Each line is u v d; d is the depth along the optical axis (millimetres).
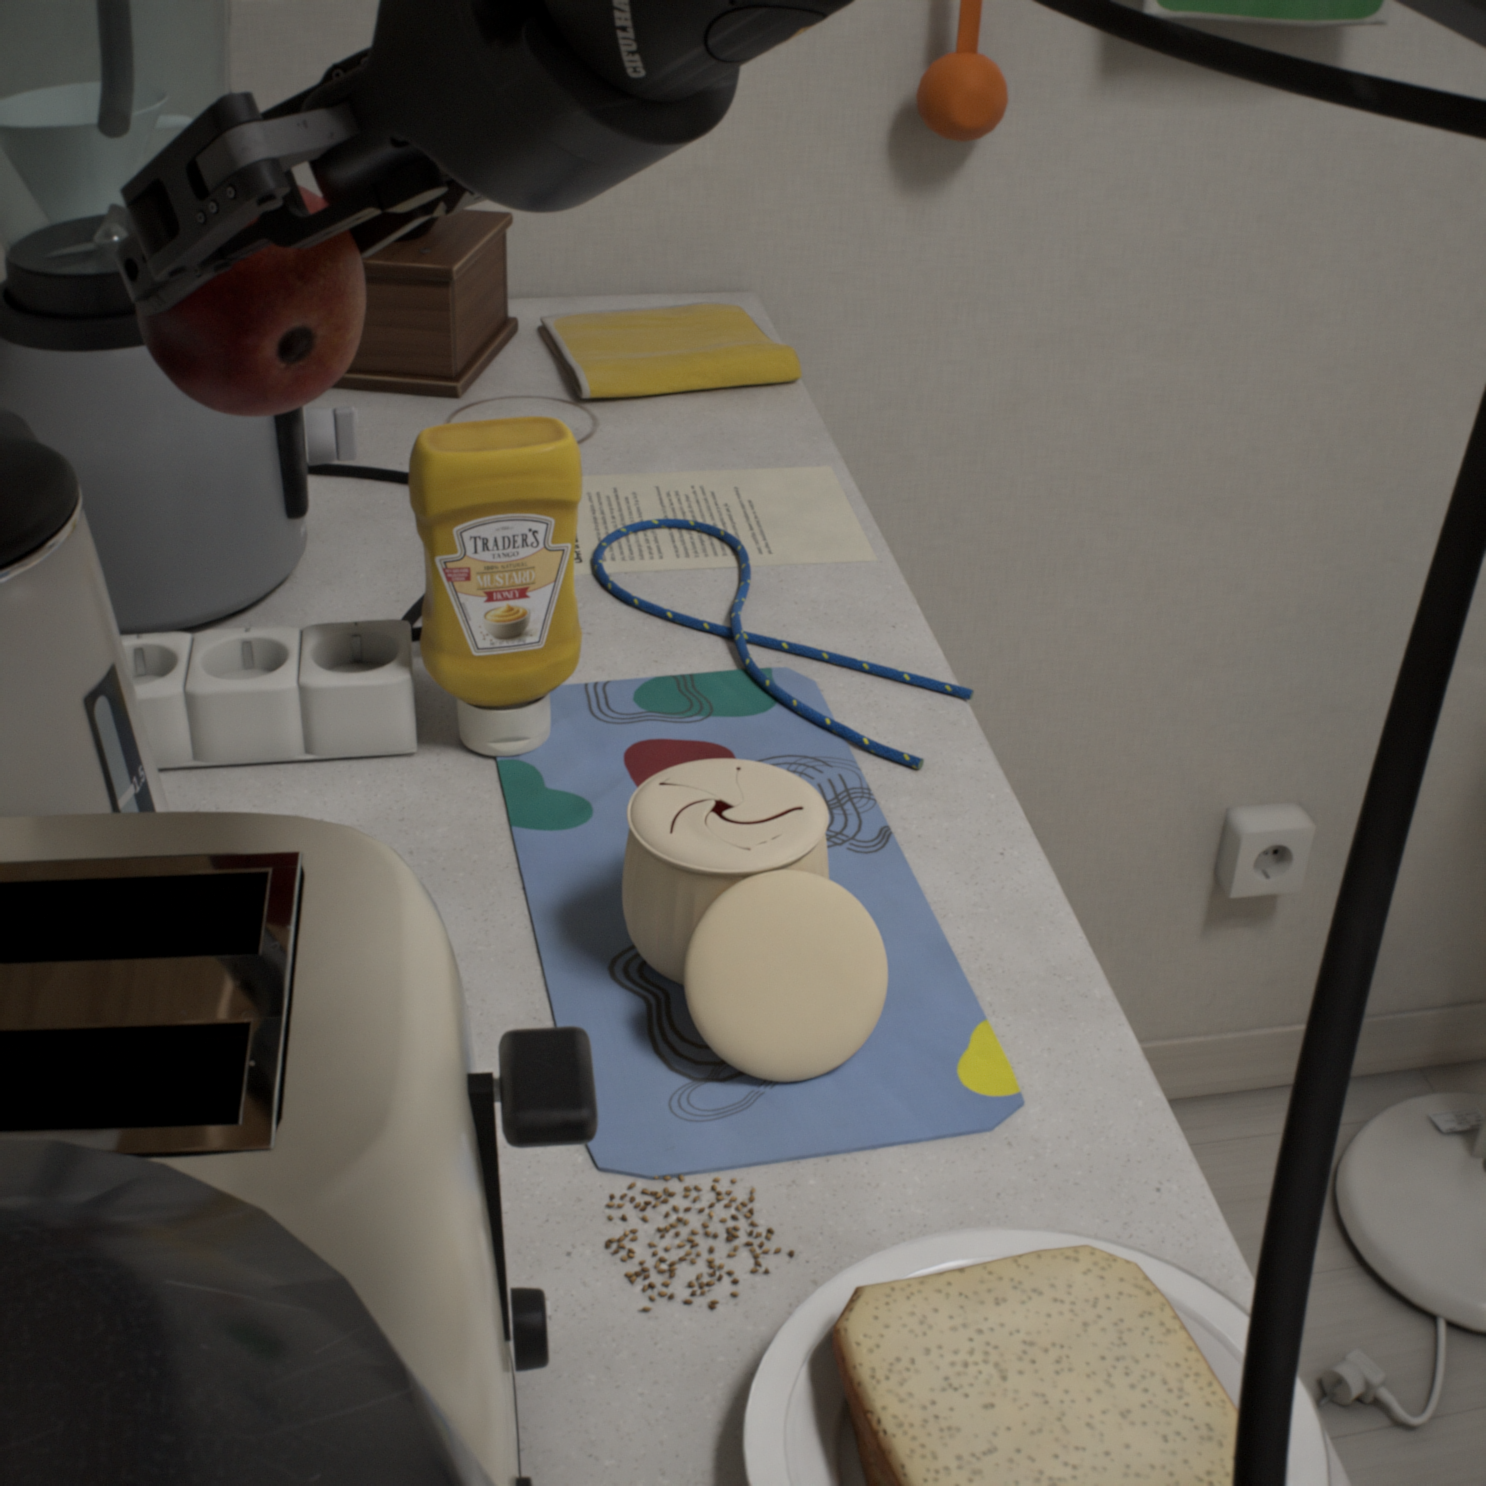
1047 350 1482
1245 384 1526
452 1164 399
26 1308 185
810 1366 547
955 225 1415
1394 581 1653
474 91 403
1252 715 1703
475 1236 413
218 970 420
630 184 1358
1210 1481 489
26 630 549
